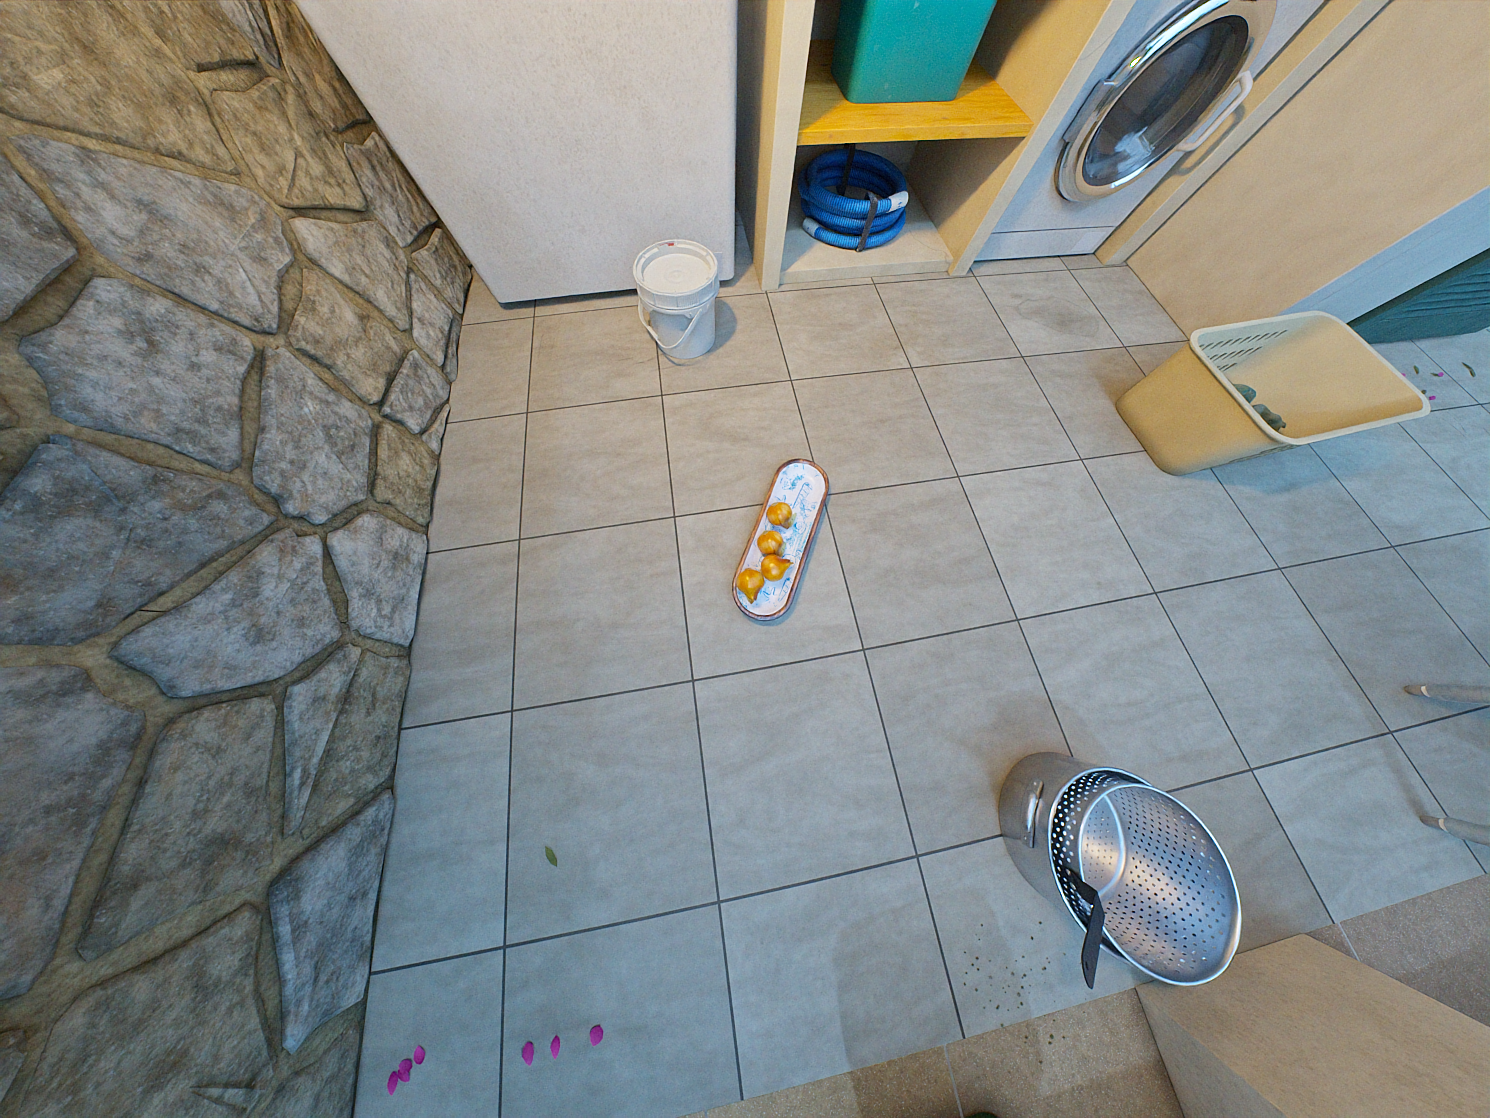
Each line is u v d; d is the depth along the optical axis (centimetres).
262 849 51.7
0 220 36.8
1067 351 121.7
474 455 101.6
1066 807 63.0
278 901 51.7
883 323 123.8
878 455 104.6
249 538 55.7
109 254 44.8
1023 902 68.9
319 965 55.3
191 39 55.7
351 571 70.1
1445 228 82.7
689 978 64.0
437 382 102.6
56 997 34.4
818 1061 60.5
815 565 92.5
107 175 45.2
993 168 108.2
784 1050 60.9
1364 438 112.1
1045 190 114.1
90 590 39.9
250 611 53.7
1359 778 77.6
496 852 69.9
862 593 90.2
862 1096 59.1
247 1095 45.3
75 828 36.8
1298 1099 47.0
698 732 78.5
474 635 84.4
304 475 64.1
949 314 126.4
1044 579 92.6
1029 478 103.2
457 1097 57.8
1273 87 92.4
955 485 101.8
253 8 65.4
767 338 119.9
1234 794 76.1
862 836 72.4
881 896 68.9
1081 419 111.4
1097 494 102.0
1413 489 105.6
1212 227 115.1
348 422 74.4
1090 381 117.2
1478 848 73.2
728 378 113.4
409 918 65.9
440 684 80.4
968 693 82.5
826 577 91.5
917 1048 61.3
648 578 90.3
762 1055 60.6
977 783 76.1
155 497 45.6
